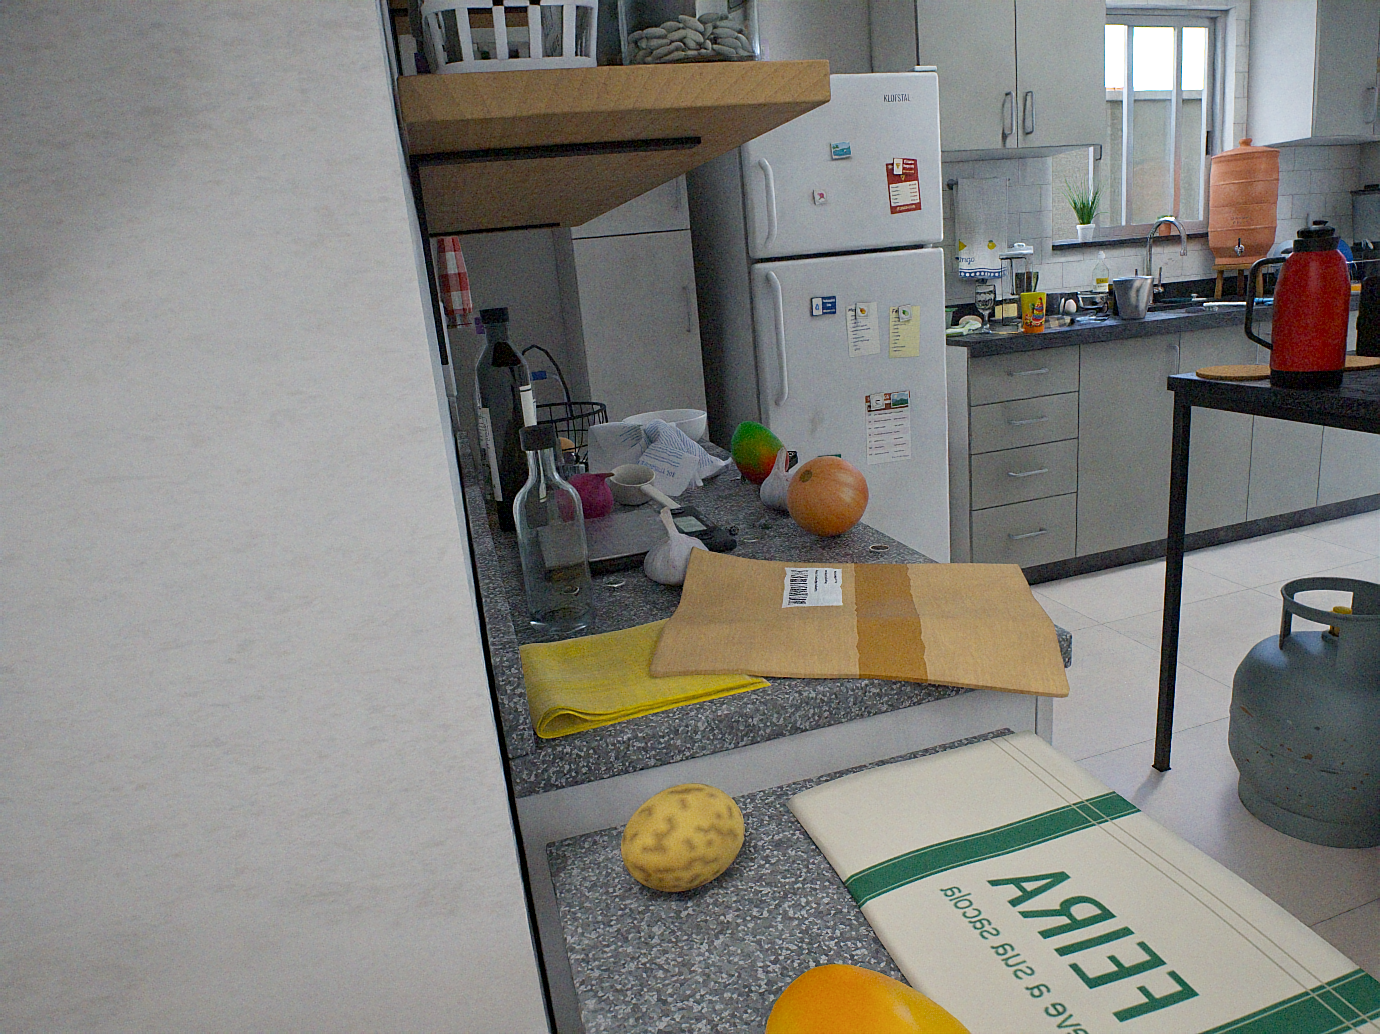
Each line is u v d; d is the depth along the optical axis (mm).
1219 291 3521
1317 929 1473
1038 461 2948
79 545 359
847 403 2603
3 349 335
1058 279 3463
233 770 397
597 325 2607
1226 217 3392
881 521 2725
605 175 780
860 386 2602
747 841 519
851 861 481
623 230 2565
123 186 334
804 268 2473
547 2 486
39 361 340
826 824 513
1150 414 3034
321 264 360
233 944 416
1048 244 3415
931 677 610
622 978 424
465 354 2917
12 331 335
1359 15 3203
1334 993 356
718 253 2714
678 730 581
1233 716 1798
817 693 605
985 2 2792
